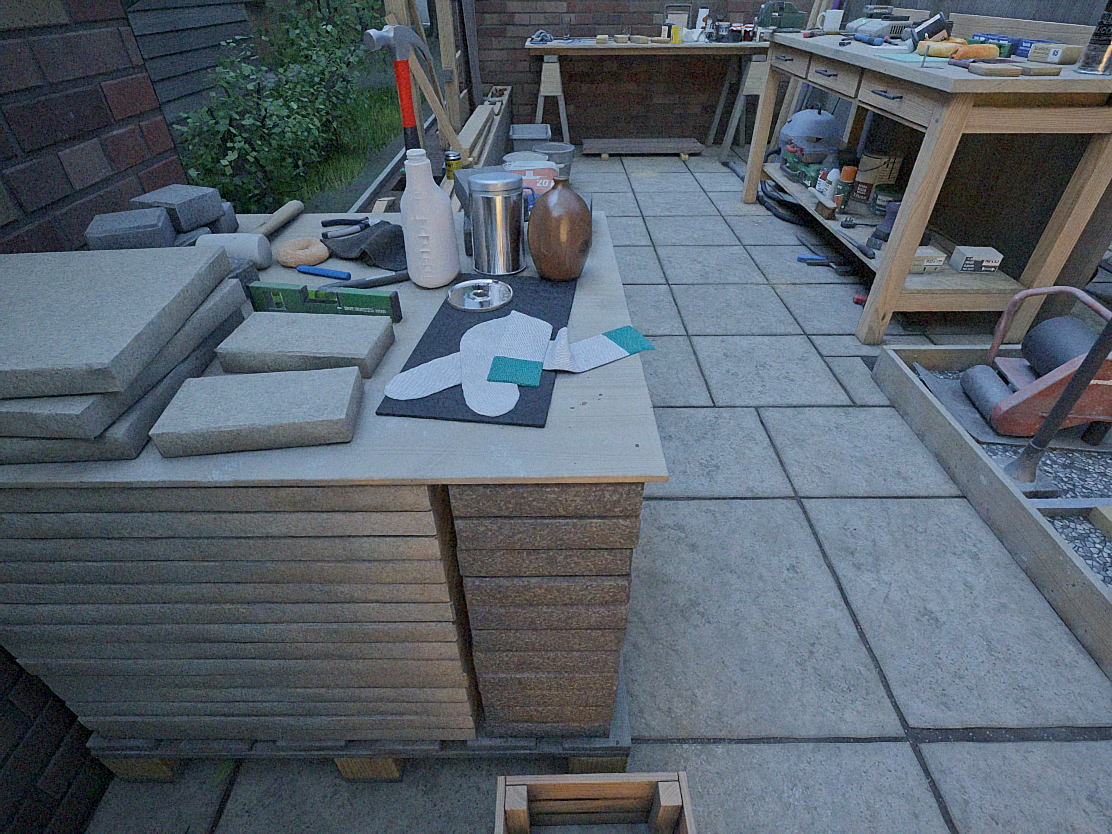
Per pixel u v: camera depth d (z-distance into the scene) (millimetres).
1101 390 1506
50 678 795
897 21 2595
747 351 2116
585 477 560
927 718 1067
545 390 666
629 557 642
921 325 2213
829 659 1164
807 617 1241
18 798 825
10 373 527
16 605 693
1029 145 2159
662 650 1179
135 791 977
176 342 652
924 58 1783
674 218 3285
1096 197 1825
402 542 622
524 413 631
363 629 719
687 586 1306
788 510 1487
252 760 1018
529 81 4447
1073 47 1826
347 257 976
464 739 906
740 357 2084
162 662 765
